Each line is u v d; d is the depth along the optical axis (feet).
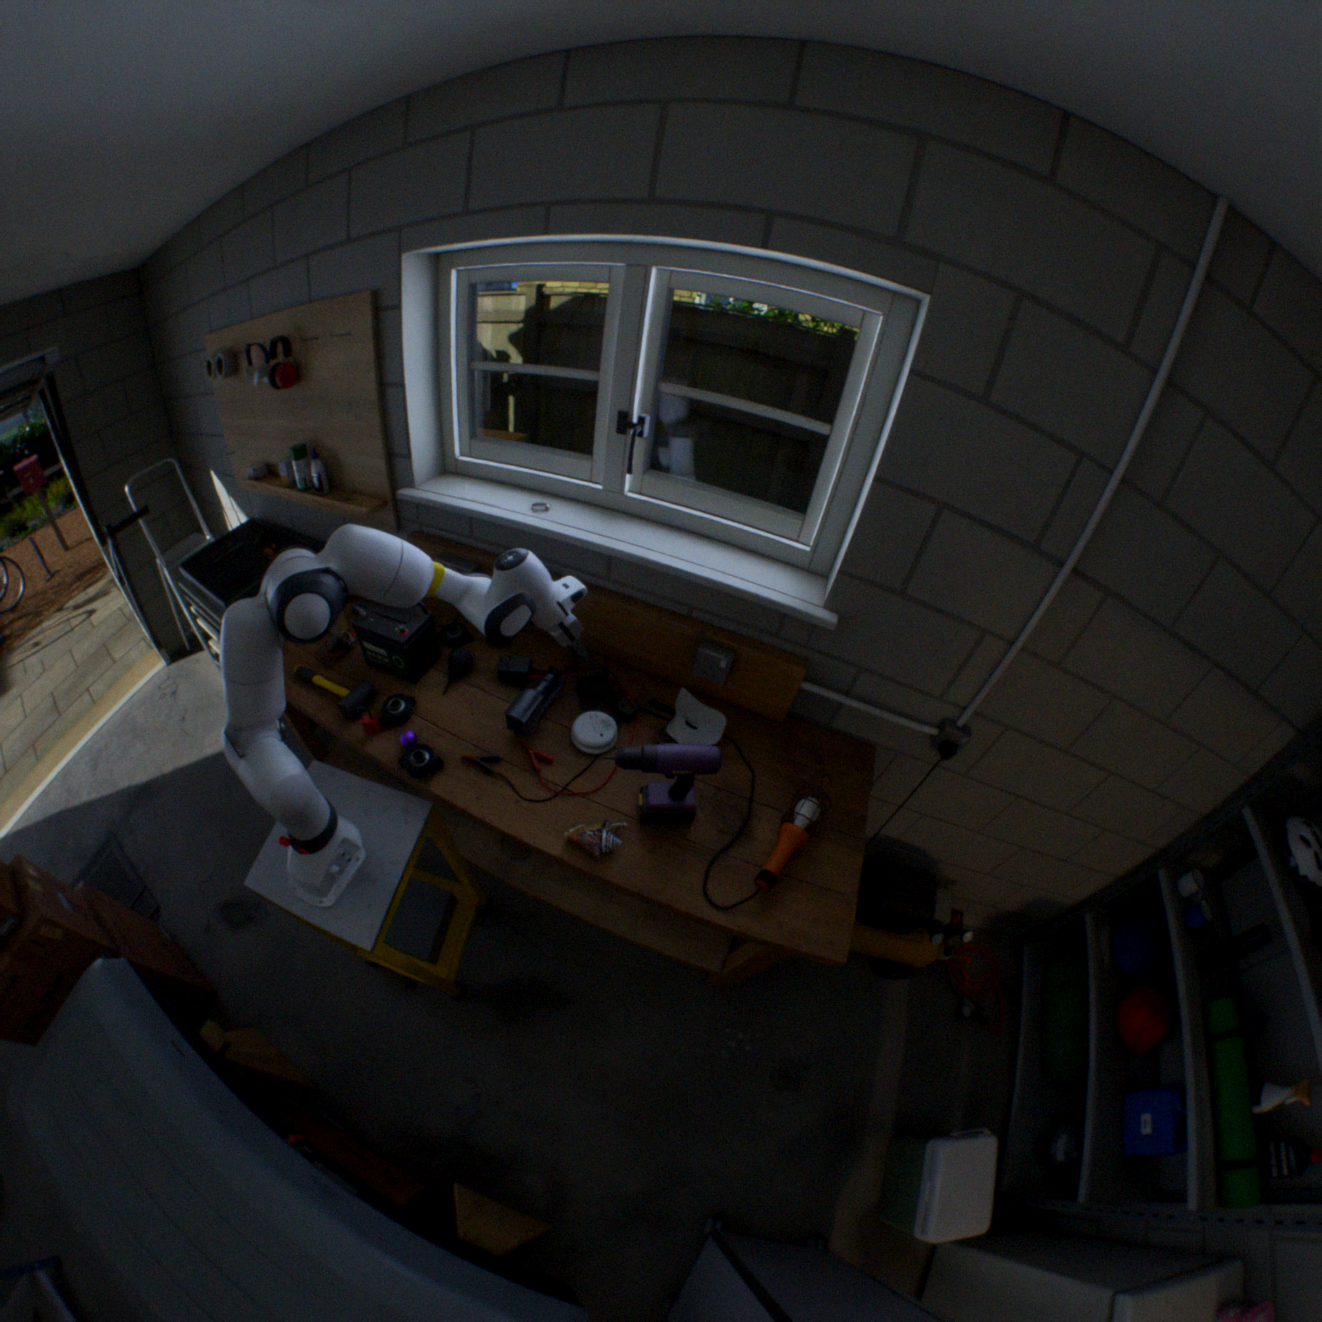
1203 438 1.375
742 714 4.079
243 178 1.860
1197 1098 1.228
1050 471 2.085
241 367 3.612
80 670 5.846
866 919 4.320
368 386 3.351
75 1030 1.070
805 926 2.778
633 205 1.952
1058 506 2.186
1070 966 4.137
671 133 1.554
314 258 2.567
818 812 3.236
